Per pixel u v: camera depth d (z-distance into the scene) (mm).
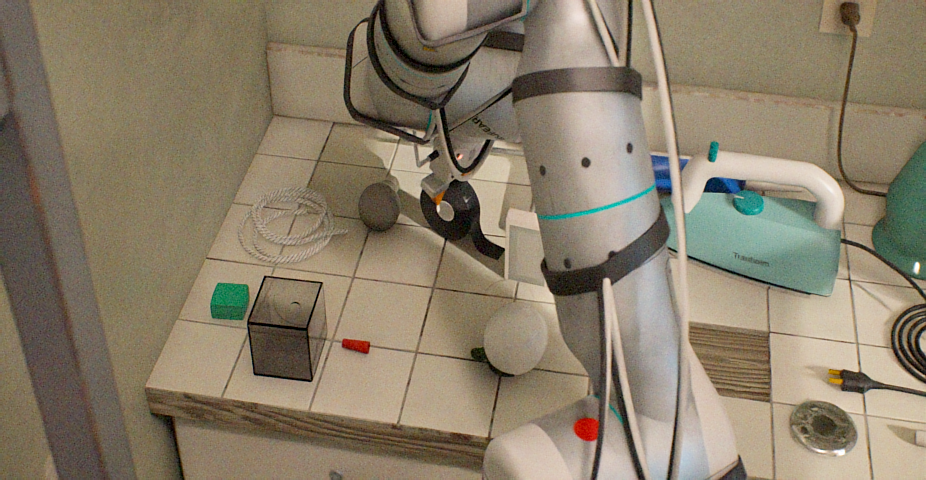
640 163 964
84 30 1209
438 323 1528
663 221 984
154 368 1471
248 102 1738
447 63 1118
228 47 1633
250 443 1505
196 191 1563
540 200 980
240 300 1526
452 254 1624
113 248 1325
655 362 978
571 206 957
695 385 1009
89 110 1236
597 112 941
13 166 556
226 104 1646
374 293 1569
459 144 1521
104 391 658
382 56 1186
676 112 1723
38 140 560
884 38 1625
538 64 957
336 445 1478
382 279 1589
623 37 939
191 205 1549
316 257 1620
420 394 1439
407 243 1641
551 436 973
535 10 965
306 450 1493
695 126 1730
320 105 1829
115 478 684
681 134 1742
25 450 1167
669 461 901
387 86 1217
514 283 1582
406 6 981
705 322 1529
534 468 951
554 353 1489
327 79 1800
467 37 954
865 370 1467
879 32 1622
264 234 1643
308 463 1506
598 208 952
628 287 963
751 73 1690
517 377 1459
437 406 1426
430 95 1220
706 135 1735
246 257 1621
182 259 1535
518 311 1402
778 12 1632
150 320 1449
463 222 1615
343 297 1563
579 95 938
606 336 928
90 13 1218
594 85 937
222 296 1531
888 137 1684
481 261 1614
